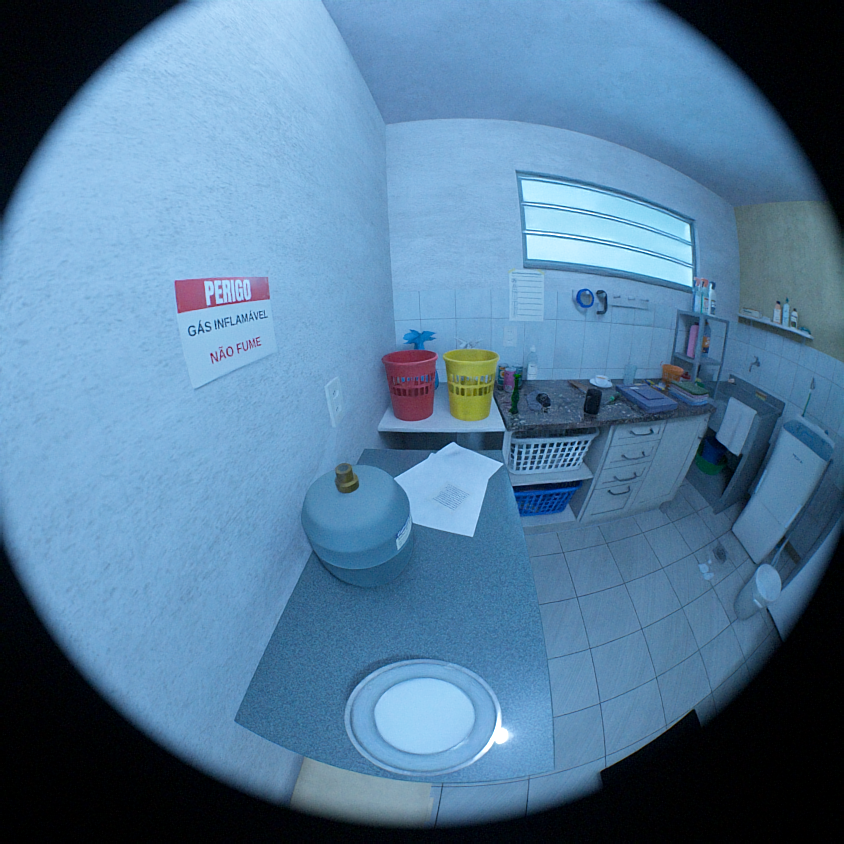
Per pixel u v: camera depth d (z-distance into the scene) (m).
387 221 1.238
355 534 0.338
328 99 0.416
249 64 0.127
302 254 0.488
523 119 0.899
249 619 0.233
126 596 0.068
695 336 1.047
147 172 0.101
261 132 0.255
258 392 0.376
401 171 1.149
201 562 0.196
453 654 0.259
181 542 0.178
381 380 1.174
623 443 1.000
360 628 0.311
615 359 1.364
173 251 0.184
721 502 0.846
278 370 0.434
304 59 0.235
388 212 1.247
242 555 0.276
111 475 0.110
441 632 0.304
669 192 0.872
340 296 0.710
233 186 0.249
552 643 0.653
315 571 0.427
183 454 0.216
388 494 0.405
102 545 0.071
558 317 1.336
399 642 0.287
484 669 0.223
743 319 0.950
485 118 0.951
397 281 1.382
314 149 0.440
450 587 0.398
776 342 0.577
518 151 1.019
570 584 0.949
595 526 1.284
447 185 1.158
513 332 1.393
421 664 0.205
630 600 0.703
